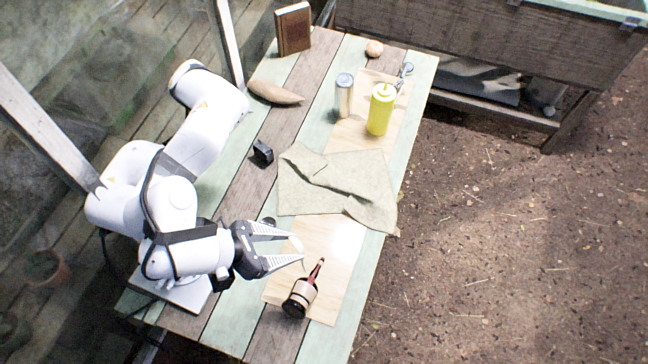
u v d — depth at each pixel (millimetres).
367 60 1454
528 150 2237
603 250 1960
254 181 1207
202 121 755
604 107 2390
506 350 1737
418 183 2129
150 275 629
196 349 1726
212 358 1709
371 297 1839
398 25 1871
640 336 1769
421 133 2285
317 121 1318
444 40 1854
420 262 1921
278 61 1445
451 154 2219
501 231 2002
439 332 1769
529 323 1791
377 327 1775
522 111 2089
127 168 861
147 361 1377
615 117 2352
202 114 766
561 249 1960
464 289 1861
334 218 1149
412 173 2155
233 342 989
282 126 1306
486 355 1726
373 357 1718
